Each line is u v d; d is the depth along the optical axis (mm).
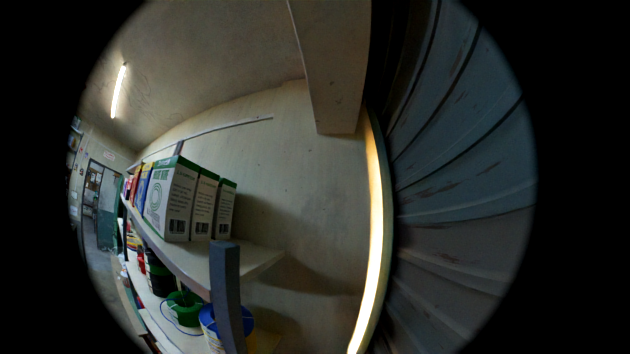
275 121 493
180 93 536
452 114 85
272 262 254
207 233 278
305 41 154
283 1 186
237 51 388
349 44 148
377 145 362
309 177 393
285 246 342
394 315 129
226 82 555
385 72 242
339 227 332
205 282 97
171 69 343
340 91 260
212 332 104
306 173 399
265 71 521
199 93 586
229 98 676
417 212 180
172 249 139
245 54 412
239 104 645
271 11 226
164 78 373
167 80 398
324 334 216
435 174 135
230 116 624
